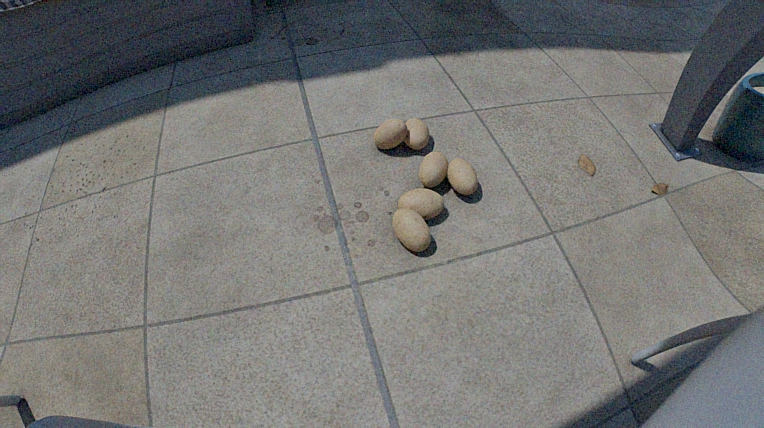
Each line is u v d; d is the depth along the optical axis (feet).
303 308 2.418
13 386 2.011
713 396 0.214
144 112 3.785
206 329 2.344
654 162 3.052
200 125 3.553
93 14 3.536
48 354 2.171
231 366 2.197
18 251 2.750
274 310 2.416
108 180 3.202
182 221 2.871
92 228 2.873
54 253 2.727
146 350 2.247
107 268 2.632
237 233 2.782
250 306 2.437
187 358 2.224
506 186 2.932
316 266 2.596
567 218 2.722
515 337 2.220
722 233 2.503
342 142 3.291
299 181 3.051
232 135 3.429
